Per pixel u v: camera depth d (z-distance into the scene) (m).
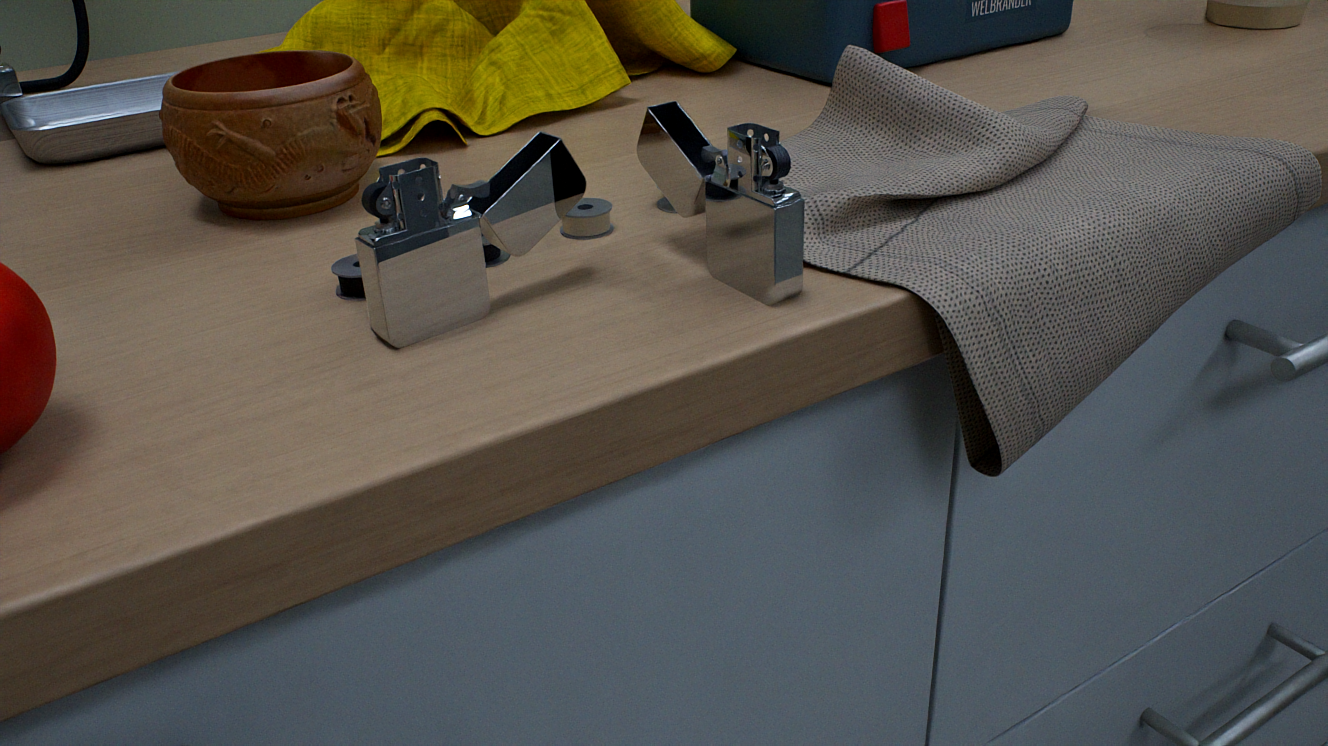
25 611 0.248
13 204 0.493
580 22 0.593
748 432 0.383
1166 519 0.580
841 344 0.362
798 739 0.471
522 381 0.328
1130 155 0.479
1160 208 0.429
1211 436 0.572
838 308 0.362
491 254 0.408
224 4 0.793
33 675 0.255
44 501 0.282
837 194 0.409
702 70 0.645
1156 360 0.513
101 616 0.258
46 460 0.300
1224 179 0.450
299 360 0.346
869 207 0.426
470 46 0.636
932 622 0.494
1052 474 0.502
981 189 0.441
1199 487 0.587
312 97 0.436
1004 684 0.552
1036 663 0.562
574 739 0.394
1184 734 0.640
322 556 0.285
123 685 0.290
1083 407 0.494
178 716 0.302
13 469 0.297
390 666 0.336
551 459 0.314
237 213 0.462
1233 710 0.739
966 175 0.436
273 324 0.370
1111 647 0.602
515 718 0.374
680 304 0.370
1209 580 0.639
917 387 0.424
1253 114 0.532
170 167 0.532
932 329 0.384
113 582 0.257
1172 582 0.613
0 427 0.278
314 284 0.399
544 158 0.361
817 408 0.397
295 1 0.819
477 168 0.510
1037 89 0.589
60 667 0.257
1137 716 0.657
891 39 0.607
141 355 0.354
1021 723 0.580
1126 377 0.505
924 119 0.468
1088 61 0.637
